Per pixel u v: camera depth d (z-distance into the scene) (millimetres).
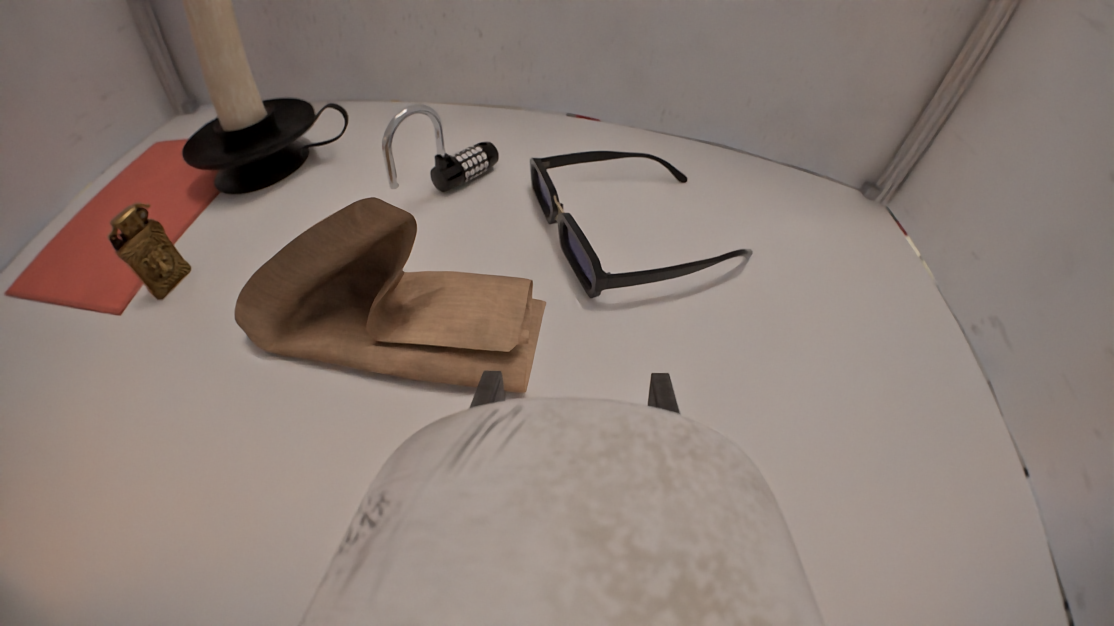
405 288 234
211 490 150
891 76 326
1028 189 232
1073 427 182
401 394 201
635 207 328
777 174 418
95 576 106
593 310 253
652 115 415
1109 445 150
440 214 291
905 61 307
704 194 359
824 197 408
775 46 335
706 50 347
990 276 277
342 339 195
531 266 269
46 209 230
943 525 186
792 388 237
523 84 404
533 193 321
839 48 316
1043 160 214
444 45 360
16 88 160
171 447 156
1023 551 173
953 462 215
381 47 360
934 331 299
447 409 201
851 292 308
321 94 399
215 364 190
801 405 230
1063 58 174
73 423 144
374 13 328
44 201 225
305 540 149
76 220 239
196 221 259
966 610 151
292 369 198
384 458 180
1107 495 142
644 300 264
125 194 268
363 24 337
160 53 307
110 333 184
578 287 263
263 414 180
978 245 293
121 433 151
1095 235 171
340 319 204
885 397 243
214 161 262
